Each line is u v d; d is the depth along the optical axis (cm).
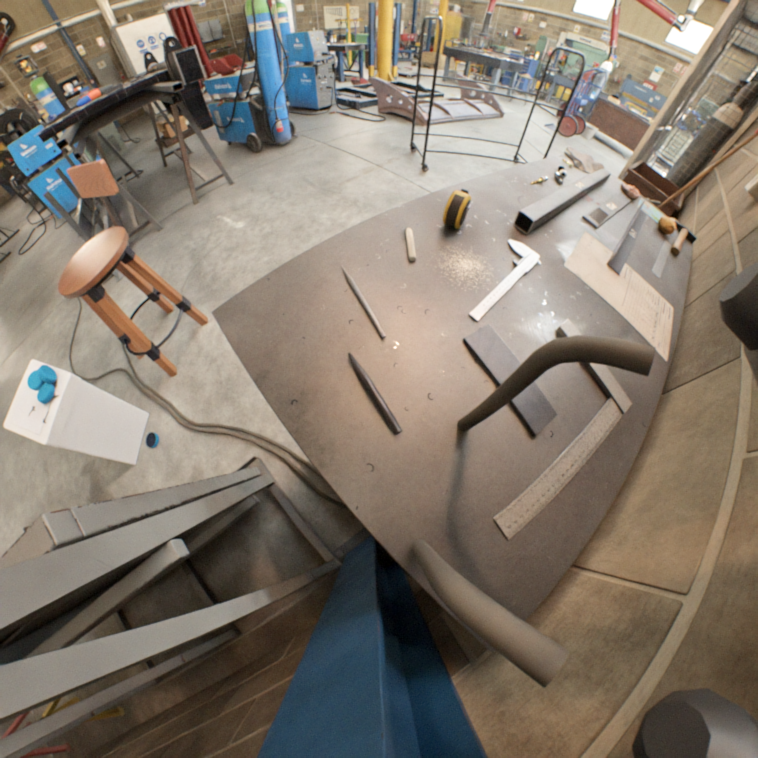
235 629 81.4
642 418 33.3
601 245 49.1
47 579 10.8
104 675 9.8
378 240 44.9
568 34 459.3
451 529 28.5
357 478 30.7
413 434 32.6
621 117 266.1
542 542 27.4
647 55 381.4
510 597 25.0
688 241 58.5
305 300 39.7
